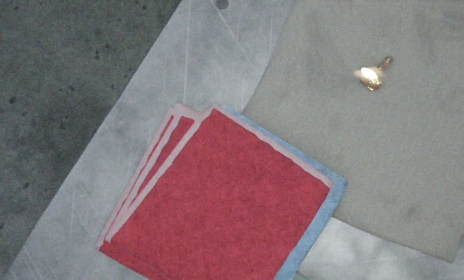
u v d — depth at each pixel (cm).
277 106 55.3
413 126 55.0
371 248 53.7
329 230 54.0
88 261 53.7
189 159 53.2
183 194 52.8
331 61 55.8
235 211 52.6
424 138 54.9
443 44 56.0
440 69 55.7
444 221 53.9
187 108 54.7
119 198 54.4
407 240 53.7
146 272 52.1
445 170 54.5
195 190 52.8
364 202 54.1
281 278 51.8
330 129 55.0
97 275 53.5
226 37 56.3
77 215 54.2
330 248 53.8
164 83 55.7
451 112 55.2
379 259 53.6
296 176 52.8
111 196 54.4
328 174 53.7
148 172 53.6
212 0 56.7
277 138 54.5
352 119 55.1
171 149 53.7
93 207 54.3
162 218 52.5
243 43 56.2
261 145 53.3
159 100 55.5
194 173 53.0
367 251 53.7
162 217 52.5
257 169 53.0
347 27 56.2
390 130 55.0
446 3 56.5
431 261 53.6
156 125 55.2
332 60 55.8
